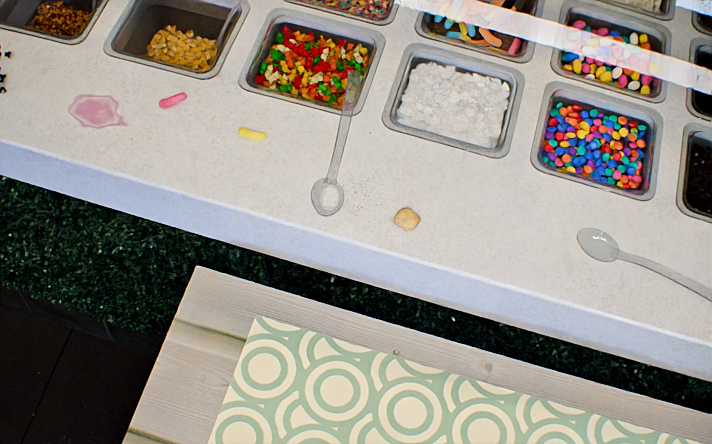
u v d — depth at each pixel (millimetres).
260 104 1207
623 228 1144
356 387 1090
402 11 1305
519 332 1310
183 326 1117
